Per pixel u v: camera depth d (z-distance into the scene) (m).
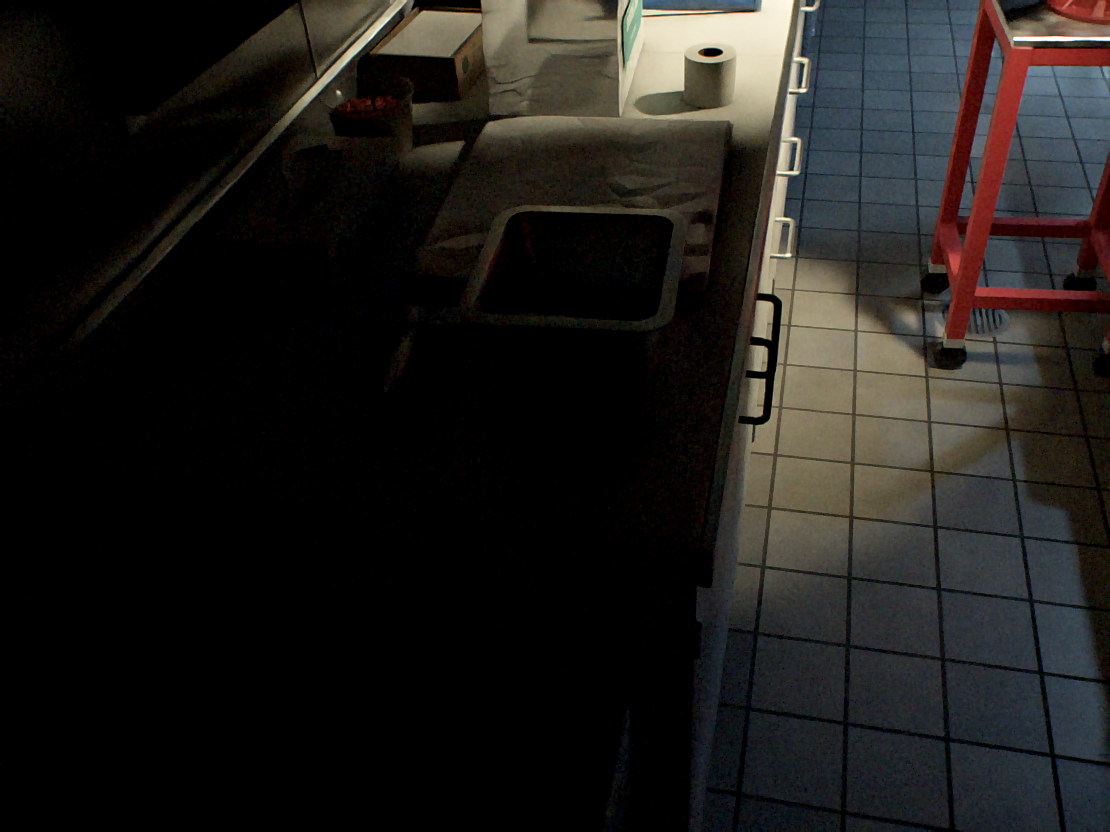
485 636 0.950
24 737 0.903
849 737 1.653
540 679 0.868
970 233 2.106
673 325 1.005
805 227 2.841
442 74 1.417
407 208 1.211
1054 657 1.745
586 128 1.298
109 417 0.945
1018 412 2.218
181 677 0.984
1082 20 1.886
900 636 1.795
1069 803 1.549
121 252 1.012
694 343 0.981
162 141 1.058
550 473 0.857
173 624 0.934
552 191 1.179
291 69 1.301
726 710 1.702
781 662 1.768
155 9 0.920
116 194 0.996
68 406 0.927
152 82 0.970
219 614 1.023
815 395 2.298
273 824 1.137
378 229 1.176
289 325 1.041
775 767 1.620
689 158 1.222
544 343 0.791
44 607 0.955
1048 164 3.034
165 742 1.067
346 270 1.090
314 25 1.349
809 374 2.355
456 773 0.983
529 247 0.906
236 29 0.916
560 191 1.178
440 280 1.063
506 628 0.935
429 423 0.914
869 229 2.815
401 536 0.850
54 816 0.948
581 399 0.828
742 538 1.987
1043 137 3.163
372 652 0.898
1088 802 1.549
